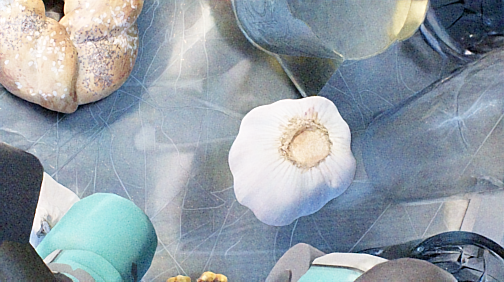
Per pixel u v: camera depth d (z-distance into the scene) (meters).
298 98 0.504
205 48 0.489
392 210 0.512
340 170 0.421
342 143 0.425
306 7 0.430
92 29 0.440
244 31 0.485
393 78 0.529
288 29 0.437
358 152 0.511
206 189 0.474
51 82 0.429
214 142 0.481
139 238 0.247
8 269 0.125
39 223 0.369
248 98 0.493
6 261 0.124
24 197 0.127
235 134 0.486
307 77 0.491
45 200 0.395
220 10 0.497
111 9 0.443
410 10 0.453
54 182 0.413
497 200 0.524
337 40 0.437
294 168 0.412
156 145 0.469
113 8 0.444
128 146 0.464
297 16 0.428
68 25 0.442
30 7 0.432
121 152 0.462
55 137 0.451
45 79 0.429
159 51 0.480
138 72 0.473
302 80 0.495
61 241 0.236
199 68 0.486
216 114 0.485
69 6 0.448
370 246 0.503
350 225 0.501
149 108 0.472
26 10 0.429
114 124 0.463
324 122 0.424
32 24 0.428
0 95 0.445
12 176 0.124
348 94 0.516
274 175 0.411
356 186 0.507
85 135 0.457
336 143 0.422
